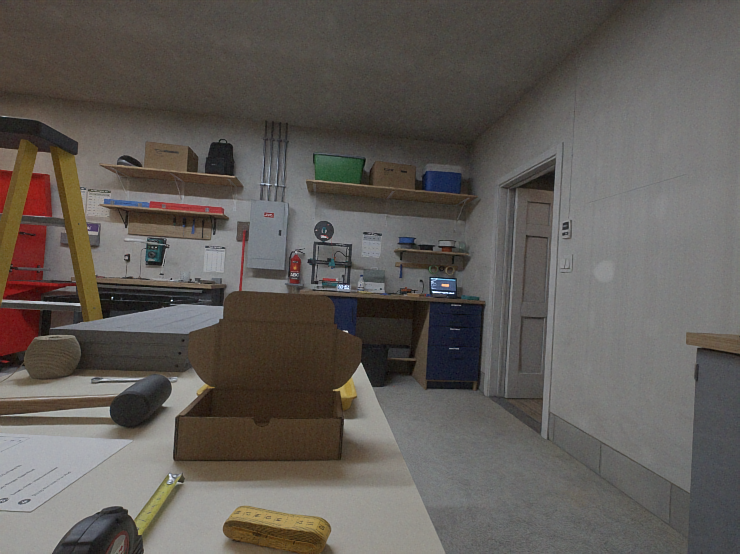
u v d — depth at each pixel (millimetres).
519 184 3149
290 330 559
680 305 1565
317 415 563
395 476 426
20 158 975
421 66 2667
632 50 1907
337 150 3895
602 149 2075
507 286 3296
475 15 2137
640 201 1799
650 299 1710
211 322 1023
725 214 1410
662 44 1732
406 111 3374
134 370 798
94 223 3572
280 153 3816
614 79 2018
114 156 3603
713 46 1495
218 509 347
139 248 3626
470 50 2454
